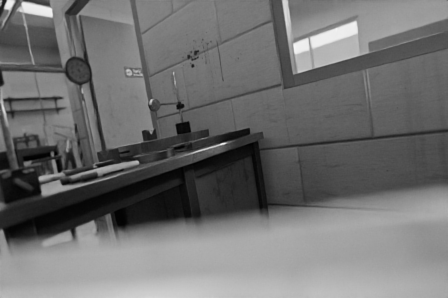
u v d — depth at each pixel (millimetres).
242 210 1001
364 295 74
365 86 875
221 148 863
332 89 941
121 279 100
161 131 1599
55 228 480
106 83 2365
